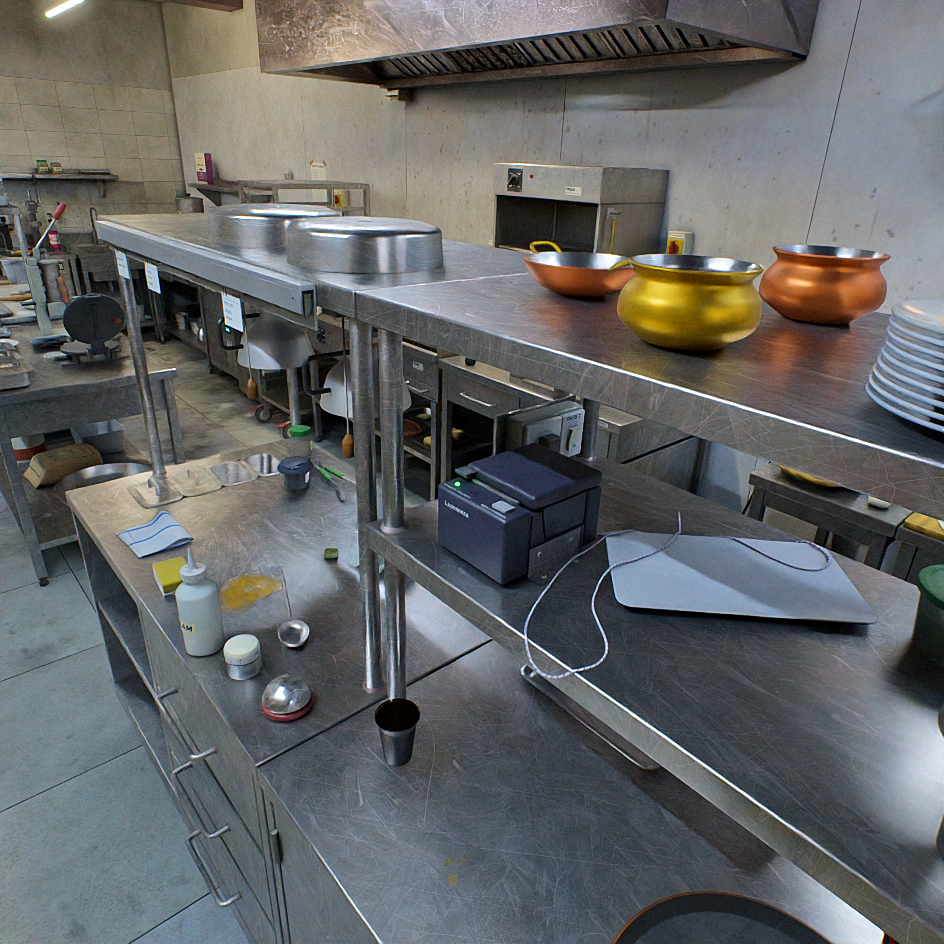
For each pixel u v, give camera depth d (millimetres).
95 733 2184
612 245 2739
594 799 1022
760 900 890
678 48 2587
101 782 2018
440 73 3586
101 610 1992
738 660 774
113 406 2862
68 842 1841
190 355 6184
